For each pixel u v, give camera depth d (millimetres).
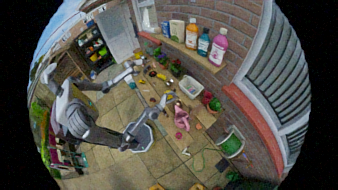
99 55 2447
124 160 1291
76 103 250
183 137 685
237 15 218
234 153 564
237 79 567
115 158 1299
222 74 593
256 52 308
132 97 2004
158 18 764
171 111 820
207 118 746
